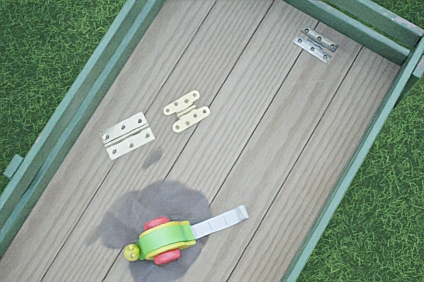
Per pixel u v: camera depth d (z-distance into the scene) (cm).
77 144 124.6
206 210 122.2
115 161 124.2
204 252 120.9
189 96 125.8
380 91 126.2
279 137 124.6
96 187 123.1
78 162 123.9
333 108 125.6
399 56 123.0
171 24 128.7
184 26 128.7
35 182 117.6
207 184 123.1
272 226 121.7
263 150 124.2
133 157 124.1
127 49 123.4
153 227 116.7
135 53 127.7
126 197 122.7
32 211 122.3
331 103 125.8
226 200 122.6
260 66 127.1
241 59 127.4
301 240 121.2
